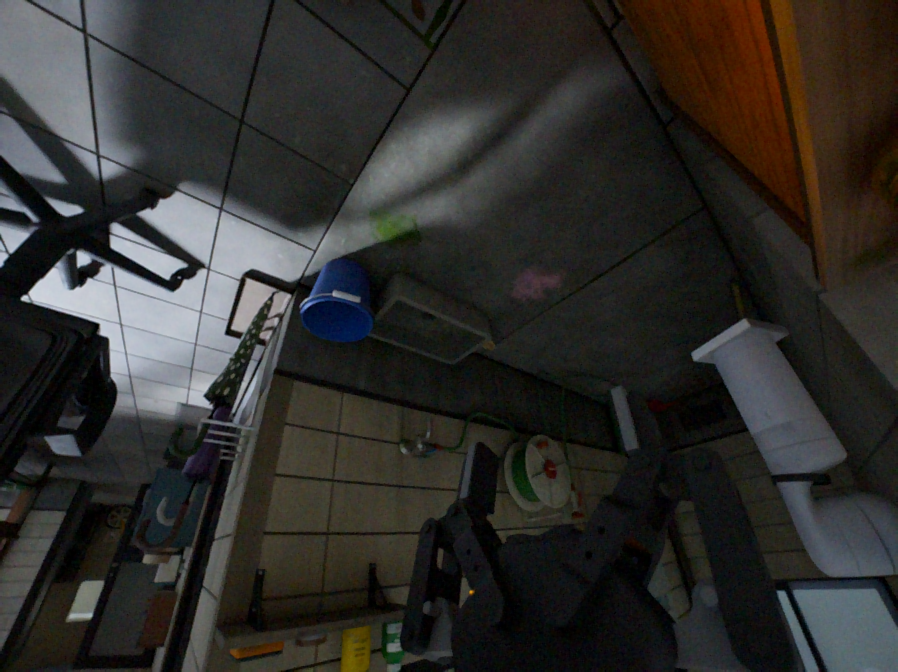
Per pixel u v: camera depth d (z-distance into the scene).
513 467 1.444
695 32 0.365
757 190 0.517
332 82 0.675
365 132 0.774
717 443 2.261
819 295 0.474
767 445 0.426
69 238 0.809
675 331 1.672
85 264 1.022
